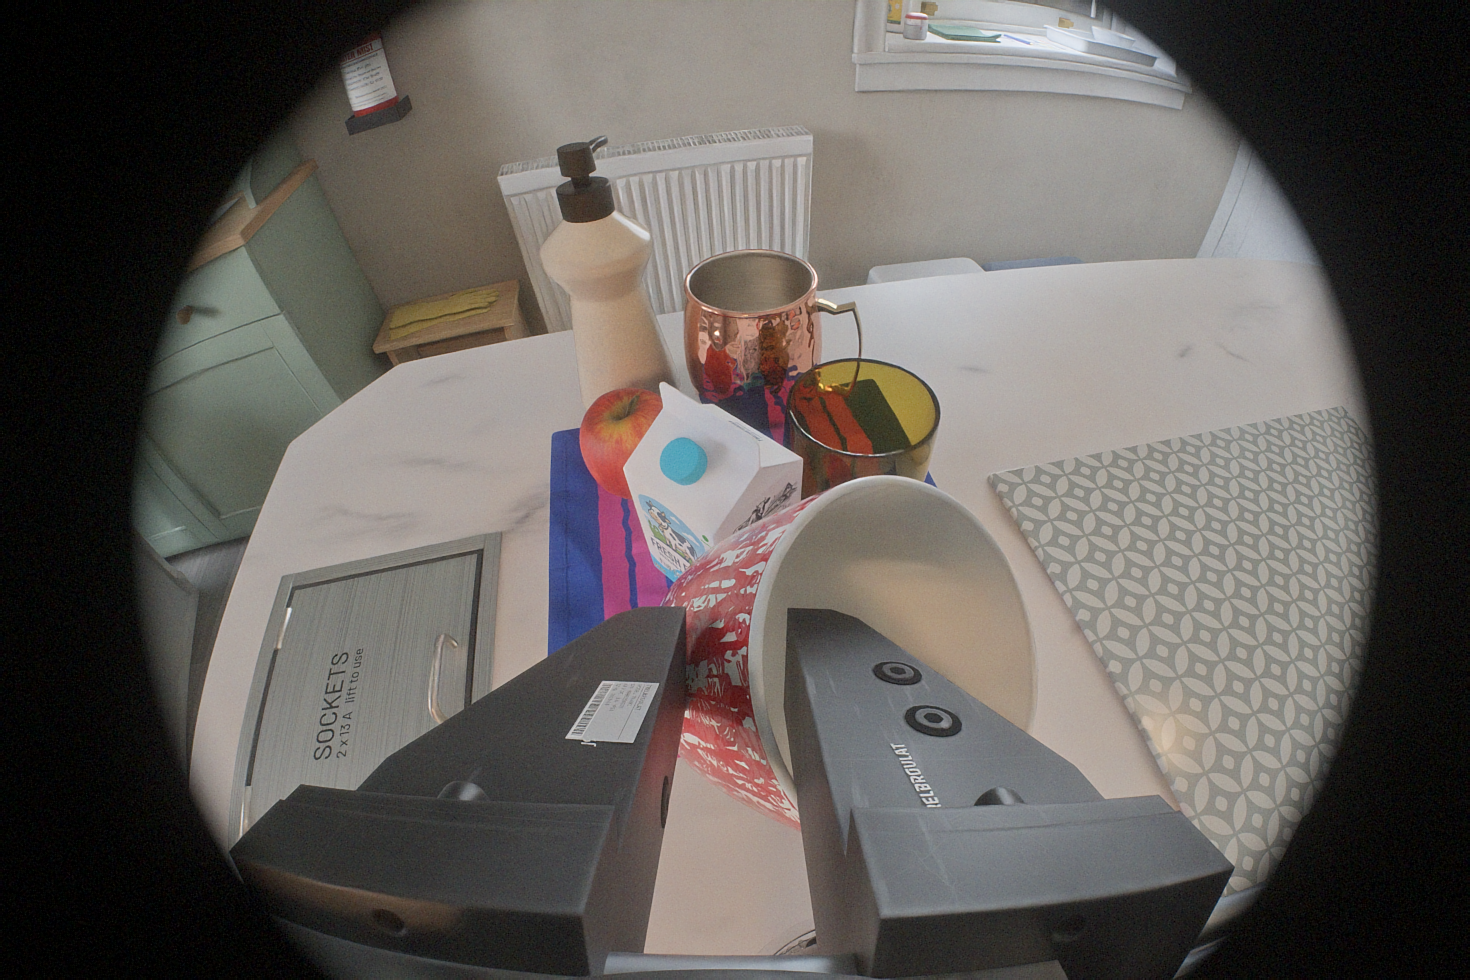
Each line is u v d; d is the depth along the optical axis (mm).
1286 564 292
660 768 83
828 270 1732
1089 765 239
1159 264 535
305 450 392
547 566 318
